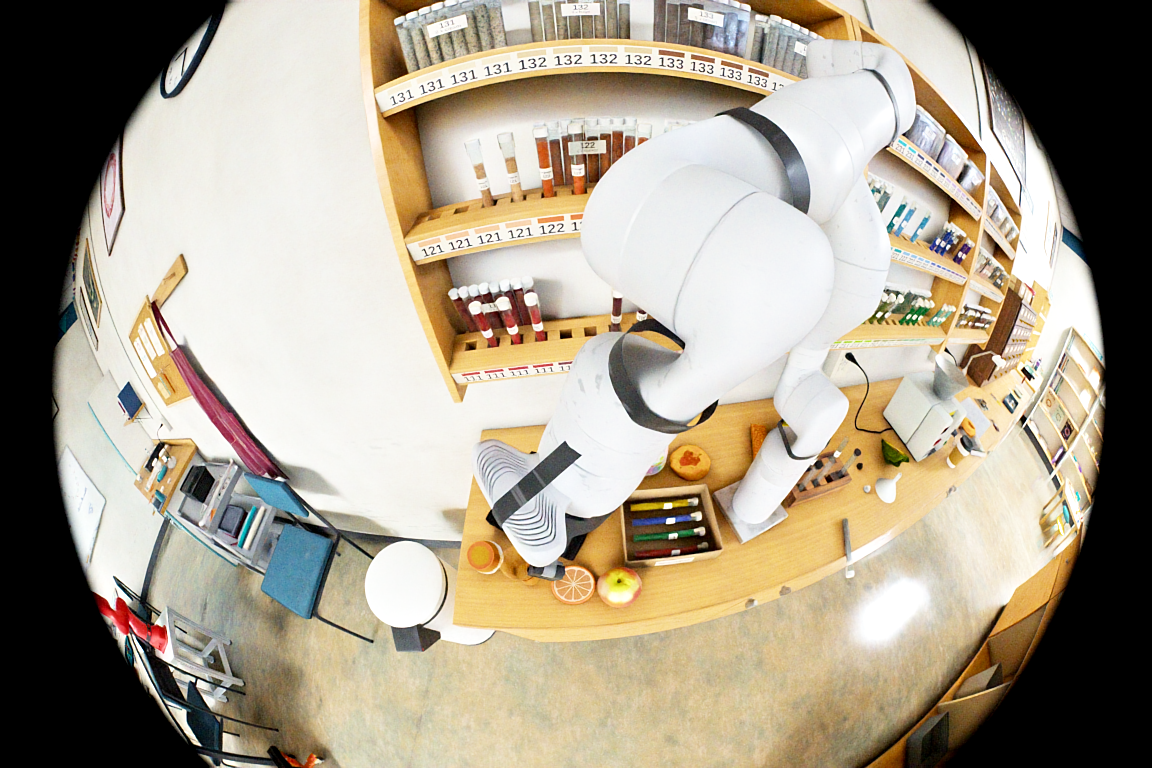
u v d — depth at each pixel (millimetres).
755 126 77
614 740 643
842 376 698
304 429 774
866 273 191
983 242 316
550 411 772
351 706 617
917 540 912
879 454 570
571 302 566
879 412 680
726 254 75
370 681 764
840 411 301
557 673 907
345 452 855
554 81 302
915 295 452
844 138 68
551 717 744
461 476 947
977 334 478
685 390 102
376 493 1029
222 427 689
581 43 192
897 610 686
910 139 193
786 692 643
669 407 112
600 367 140
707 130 88
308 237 414
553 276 530
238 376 599
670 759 532
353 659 833
